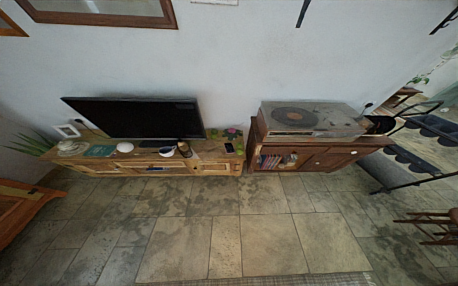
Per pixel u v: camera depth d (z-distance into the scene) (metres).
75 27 0.624
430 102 1.010
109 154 0.993
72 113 1.074
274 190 1.372
